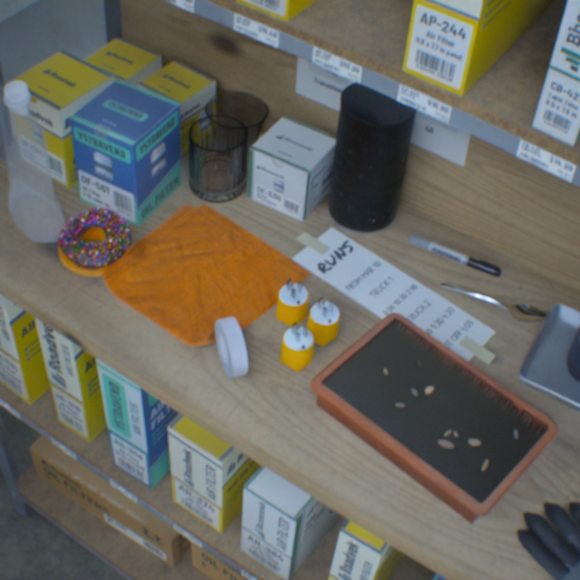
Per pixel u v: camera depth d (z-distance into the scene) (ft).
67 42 5.320
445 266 4.263
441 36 2.674
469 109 2.763
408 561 4.680
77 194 4.422
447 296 4.140
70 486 6.027
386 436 3.445
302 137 4.338
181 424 4.308
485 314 4.084
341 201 4.266
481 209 4.254
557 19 3.138
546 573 3.260
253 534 4.445
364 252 4.274
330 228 4.363
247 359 3.832
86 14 5.062
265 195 4.412
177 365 3.786
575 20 2.397
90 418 4.893
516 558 3.297
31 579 6.138
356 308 4.056
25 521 6.432
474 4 2.540
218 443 4.253
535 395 3.803
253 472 4.653
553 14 3.160
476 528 3.373
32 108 4.219
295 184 4.257
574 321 4.056
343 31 2.966
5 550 6.265
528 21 3.032
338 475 3.493
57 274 4.071
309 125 4.570
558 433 3.681
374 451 3.575
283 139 4.319
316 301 4.068
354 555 4.013
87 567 6.239
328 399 3.551
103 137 4.002
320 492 3.466
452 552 3.302
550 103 2.611
